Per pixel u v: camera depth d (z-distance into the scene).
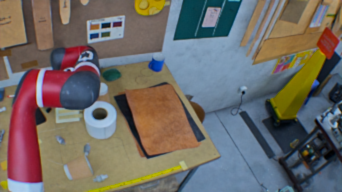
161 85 1.421
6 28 0.895
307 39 2.282
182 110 1.316
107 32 1.272
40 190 0.490
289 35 2.071
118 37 1.333
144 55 1.543
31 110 0.527
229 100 2.551
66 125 1.108
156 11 1.241
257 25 1.776
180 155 1.129
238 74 2.220
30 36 1.054
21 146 0.475
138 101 1.299
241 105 2.711
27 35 1.040
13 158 0.460
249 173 2.094
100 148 1.067
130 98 1.299
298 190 1.974
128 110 1.247
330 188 2.056
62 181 0.905
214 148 1.192
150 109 1.277
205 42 1.689
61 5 0.971
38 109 1.126
